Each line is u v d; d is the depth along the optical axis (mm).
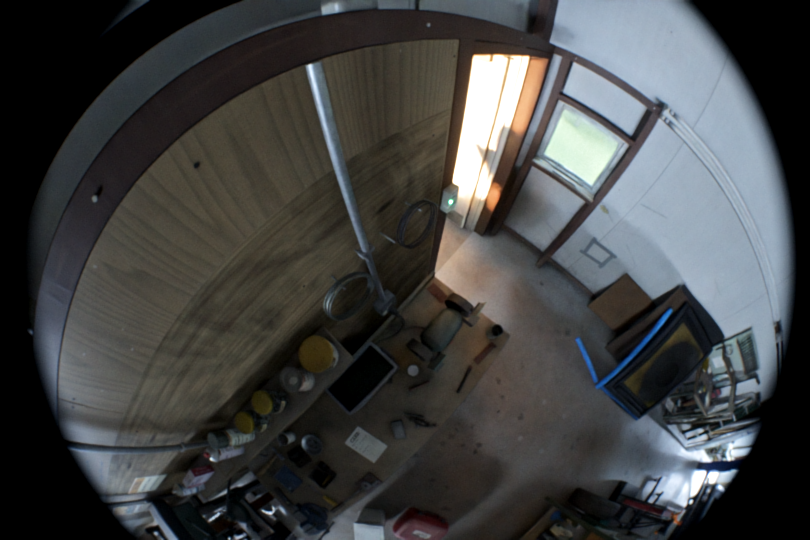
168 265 198
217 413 446
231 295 342
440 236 1215
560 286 2300
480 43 386
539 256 2495
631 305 1673
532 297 2248
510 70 999
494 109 1292
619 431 1341
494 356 1156
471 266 2436
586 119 1046
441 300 1318
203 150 171
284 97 216
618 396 1498
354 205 446
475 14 465
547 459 1386
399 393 1073
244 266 339
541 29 659
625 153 929
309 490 746
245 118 193
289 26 135
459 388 1067
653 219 1082
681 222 833
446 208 917
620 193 1246
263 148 246
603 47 549
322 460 862
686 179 632
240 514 332
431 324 1070
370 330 1275
